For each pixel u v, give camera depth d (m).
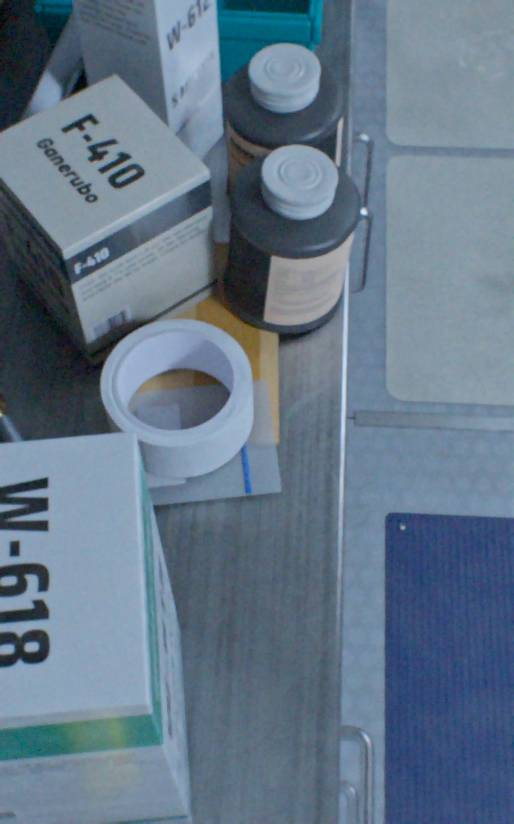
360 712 1.592
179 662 0.684
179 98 0.834
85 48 0.819
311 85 0.788
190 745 0.684
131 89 0.829
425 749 1.561
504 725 1.576
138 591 0.460
